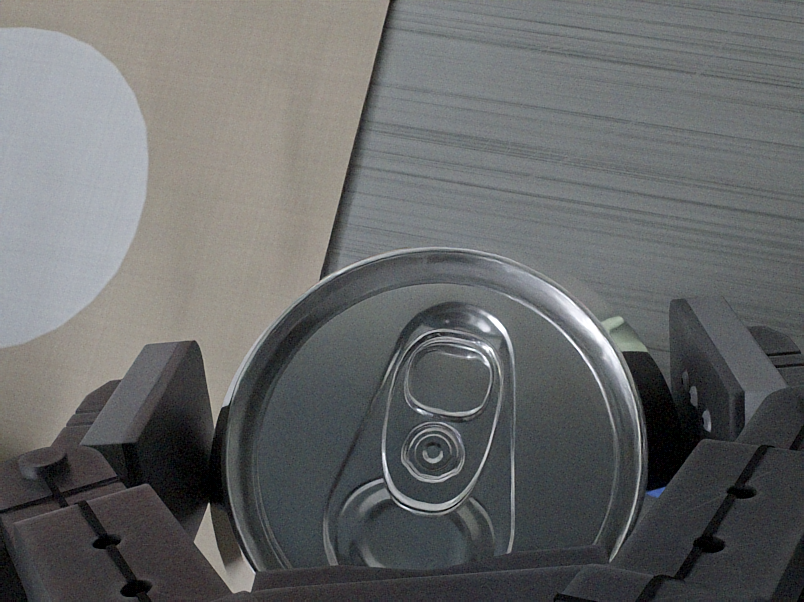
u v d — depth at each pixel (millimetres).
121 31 314
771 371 137
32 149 307
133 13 315
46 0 319
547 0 306
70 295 295
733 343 146
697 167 290
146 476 138
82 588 93
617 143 294
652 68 298
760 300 279
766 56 296
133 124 306
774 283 280
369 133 301
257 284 290
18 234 301
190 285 292
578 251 287
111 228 298
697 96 295
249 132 302
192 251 294
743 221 285
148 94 308
